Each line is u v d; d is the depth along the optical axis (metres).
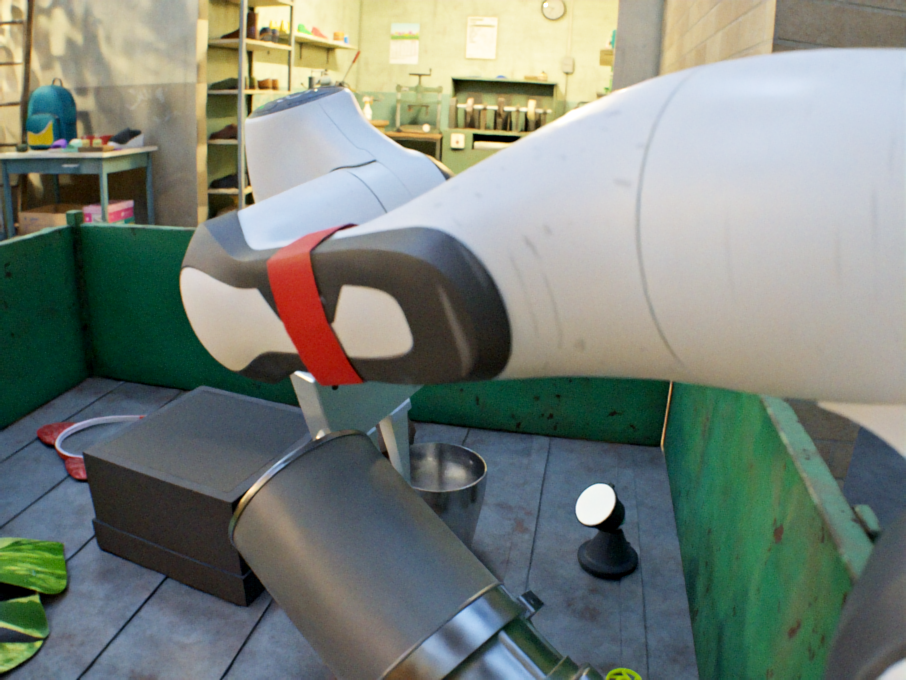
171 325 1.037
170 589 0.623
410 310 0.237
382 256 0.237
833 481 0.378
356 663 0.400
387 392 0.588
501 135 6.917
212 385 1.060
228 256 0.325
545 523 0.799
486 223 0.223
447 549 0.446
